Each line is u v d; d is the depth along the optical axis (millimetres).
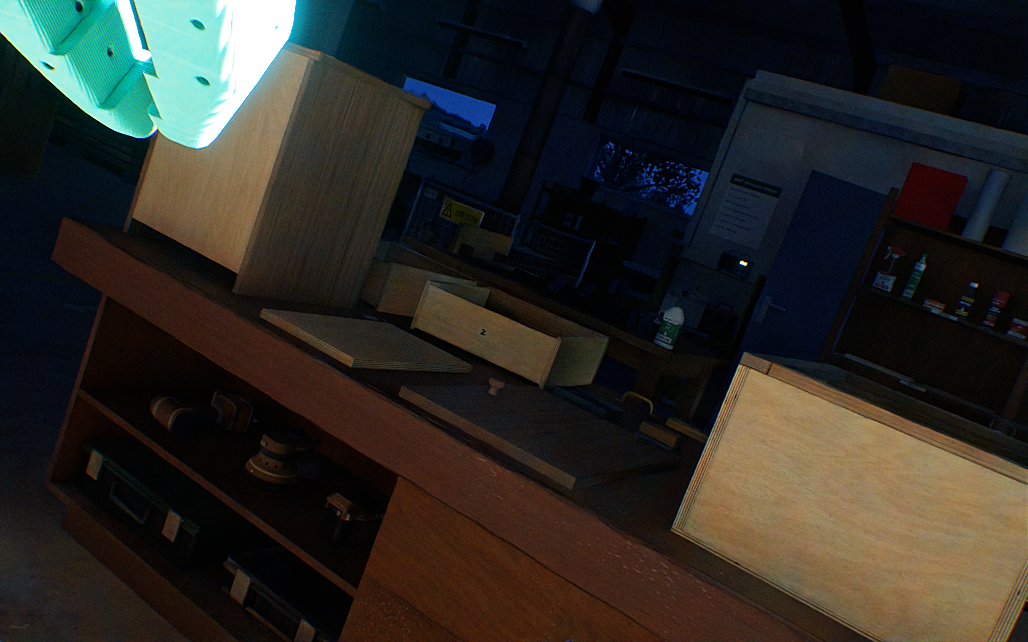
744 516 1385
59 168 7727
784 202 7126
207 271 2080
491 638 1526
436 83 14418
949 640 1234
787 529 1352
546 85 5608
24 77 6585
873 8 9902
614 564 1353
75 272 2065
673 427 2289
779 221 7136
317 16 8362
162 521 2062
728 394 1411
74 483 2232
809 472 1342
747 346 6815
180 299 1879
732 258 7160
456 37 14159
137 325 2232
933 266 5212
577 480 1466
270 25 106
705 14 12091
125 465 2165
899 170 6716
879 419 1298
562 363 2215
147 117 132
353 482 2215
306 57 1906
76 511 2138
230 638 1857
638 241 12303
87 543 2172
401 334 2094
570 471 1486
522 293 3989
